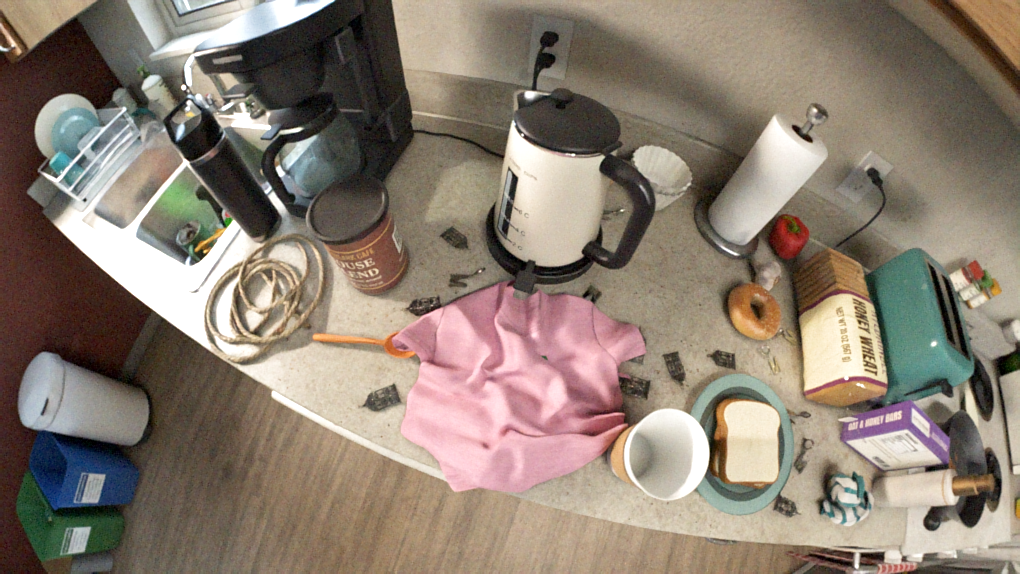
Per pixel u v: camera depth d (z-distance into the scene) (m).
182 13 0.547
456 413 0.373
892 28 0.213
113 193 0.582
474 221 0.528
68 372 0.673
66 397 0.632
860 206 0.470
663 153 0.543
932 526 0.222
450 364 0.417
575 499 0.358
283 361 0.408
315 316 0.441
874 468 0.361
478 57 0.530
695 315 0.476
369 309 0.452
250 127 0.652
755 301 0.470
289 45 0.261
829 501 0.343
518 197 0.380
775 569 0.966
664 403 0.415
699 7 0.339
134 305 1.128
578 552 1.041
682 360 0.443
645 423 0.347
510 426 0.358
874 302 0.422
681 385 0.422
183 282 0.445
